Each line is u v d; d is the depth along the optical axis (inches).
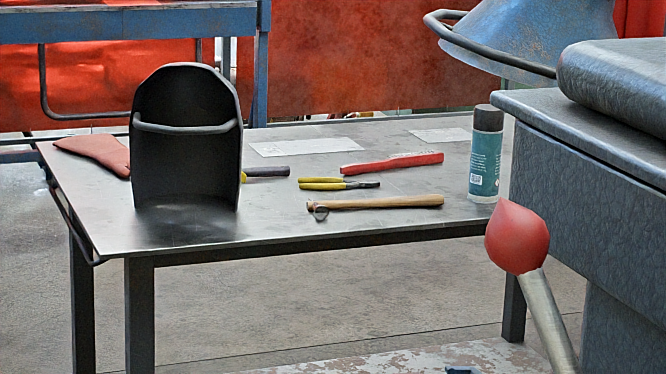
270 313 167.45
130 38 187.63
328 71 315.58
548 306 19.82
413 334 162.60
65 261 182.97
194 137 104.30
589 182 21.07
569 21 69.60
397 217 101.27
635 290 20.05
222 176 104.21
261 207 102.44
